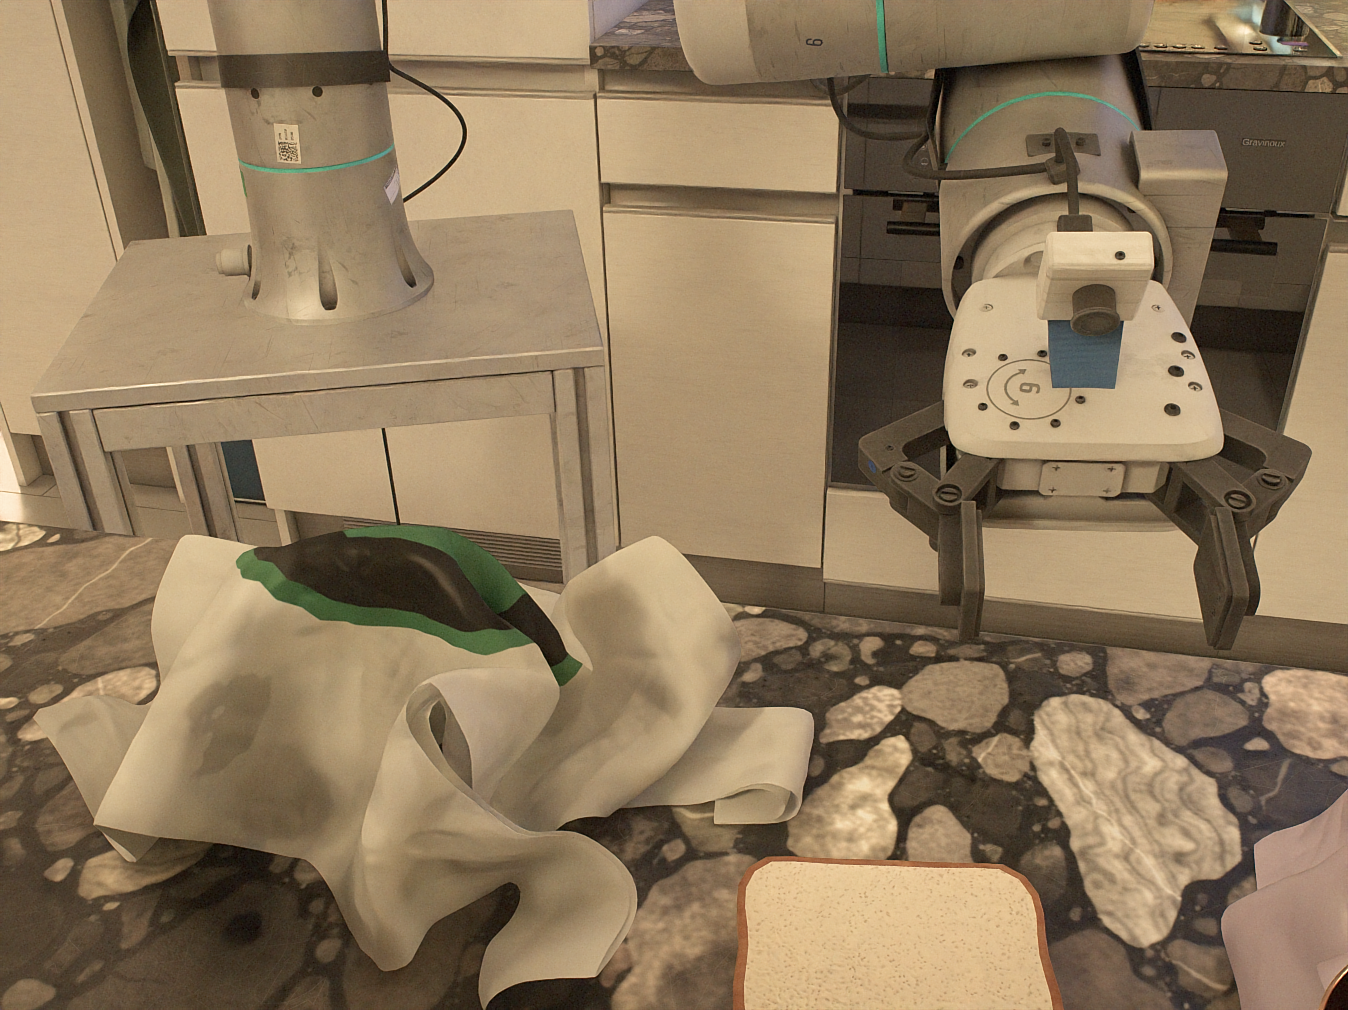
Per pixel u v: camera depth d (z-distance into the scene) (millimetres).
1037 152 544
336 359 970
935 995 388
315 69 944
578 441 1016
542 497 2040
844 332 1779
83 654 566
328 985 413
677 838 464
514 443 1999
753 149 1675
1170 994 402
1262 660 1953
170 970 419
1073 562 1879
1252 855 450
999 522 498
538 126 1725
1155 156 535
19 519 2410
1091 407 473
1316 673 534
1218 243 1550
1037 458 469
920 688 533
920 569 1945
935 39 568
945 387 507
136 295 1094
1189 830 461
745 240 1742
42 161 2123
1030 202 545
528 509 2058
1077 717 515
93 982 415
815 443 1879
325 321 1027
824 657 552
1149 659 545
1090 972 410
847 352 1793
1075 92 573
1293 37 1576
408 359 967
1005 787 482
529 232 1205
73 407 941
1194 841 456
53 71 2032
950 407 488
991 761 494
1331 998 269
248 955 424
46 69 2033
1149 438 463
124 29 2048
